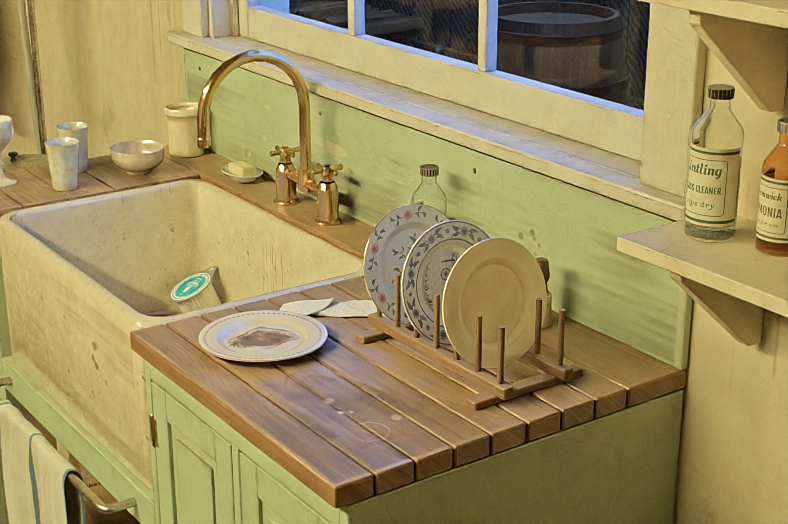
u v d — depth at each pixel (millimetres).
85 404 2488
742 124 1846
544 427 1882
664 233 1808
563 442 1912
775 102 1767
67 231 2813
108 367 2351
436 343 2016
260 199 2815
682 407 2052
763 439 1929
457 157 2372
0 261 2778
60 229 2803
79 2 3681
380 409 1897
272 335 2123
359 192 2661
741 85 1742
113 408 2371
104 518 2806
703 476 2044
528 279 2004
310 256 2597
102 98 3681
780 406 1890
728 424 1980
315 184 2673
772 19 1517
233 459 1972
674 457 2066
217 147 3132
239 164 2934
